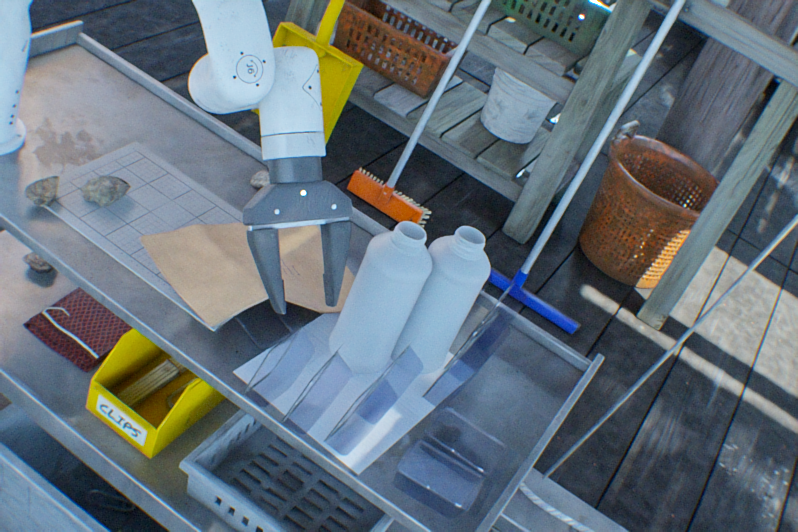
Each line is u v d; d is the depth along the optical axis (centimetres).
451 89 363.1
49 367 159.6
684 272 307.2
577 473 254.3
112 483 149.3
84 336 166.6
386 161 344.5
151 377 163.2
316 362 132.9
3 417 169.6
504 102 335.5
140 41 352.7
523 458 131.9
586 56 315.0
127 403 157.3
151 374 164.4
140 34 356.8
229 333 131.5
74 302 171.5
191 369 126.1
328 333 138.3
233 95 108.1
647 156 346.8
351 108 366.5
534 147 346.3
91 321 169.8
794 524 266.6
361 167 336.1
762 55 265.7
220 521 148.1
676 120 354.5
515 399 140.9
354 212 160.5
